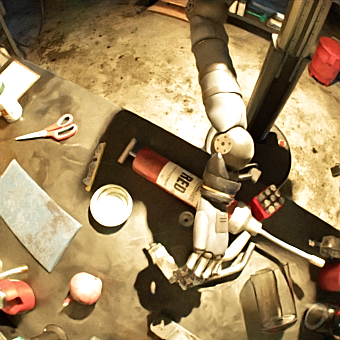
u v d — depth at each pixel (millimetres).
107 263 512
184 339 372
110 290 486
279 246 528
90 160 612
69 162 609
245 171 1296
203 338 442
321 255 512
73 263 507
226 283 496
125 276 501
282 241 532
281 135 1392
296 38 706
